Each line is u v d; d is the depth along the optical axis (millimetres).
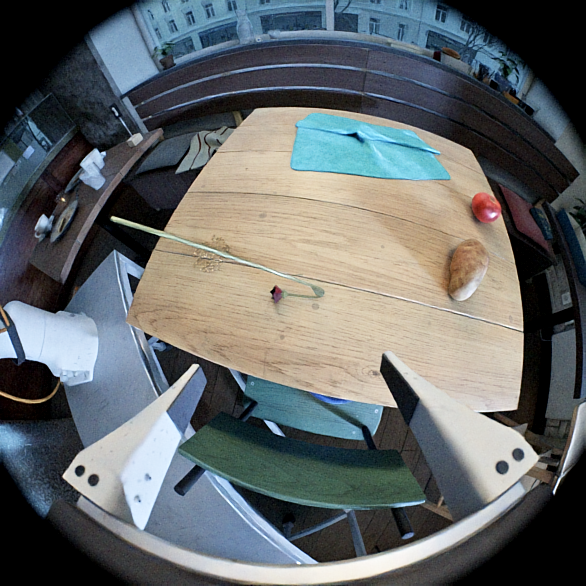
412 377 64
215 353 243
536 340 755
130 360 307
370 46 377
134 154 479
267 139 380
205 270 282
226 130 945
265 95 725
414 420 55
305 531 496
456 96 427
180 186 1031
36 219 736
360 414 447
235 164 357
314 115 406
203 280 277
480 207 237
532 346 752
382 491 190
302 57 490
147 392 286
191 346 248
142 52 487
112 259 393
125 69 496
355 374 220
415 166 318
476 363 201
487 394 183
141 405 279
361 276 257
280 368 231
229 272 276
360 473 240
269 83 651
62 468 418
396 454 286
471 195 291
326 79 585
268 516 672
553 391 463
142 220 1381
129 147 520
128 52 394
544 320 441
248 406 449
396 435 773
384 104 627
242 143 384
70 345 253
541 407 542
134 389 289
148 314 270
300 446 316
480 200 233
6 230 436
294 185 319
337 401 452
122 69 476
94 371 305
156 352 1016
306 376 226
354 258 266
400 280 250
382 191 301
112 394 287
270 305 256
